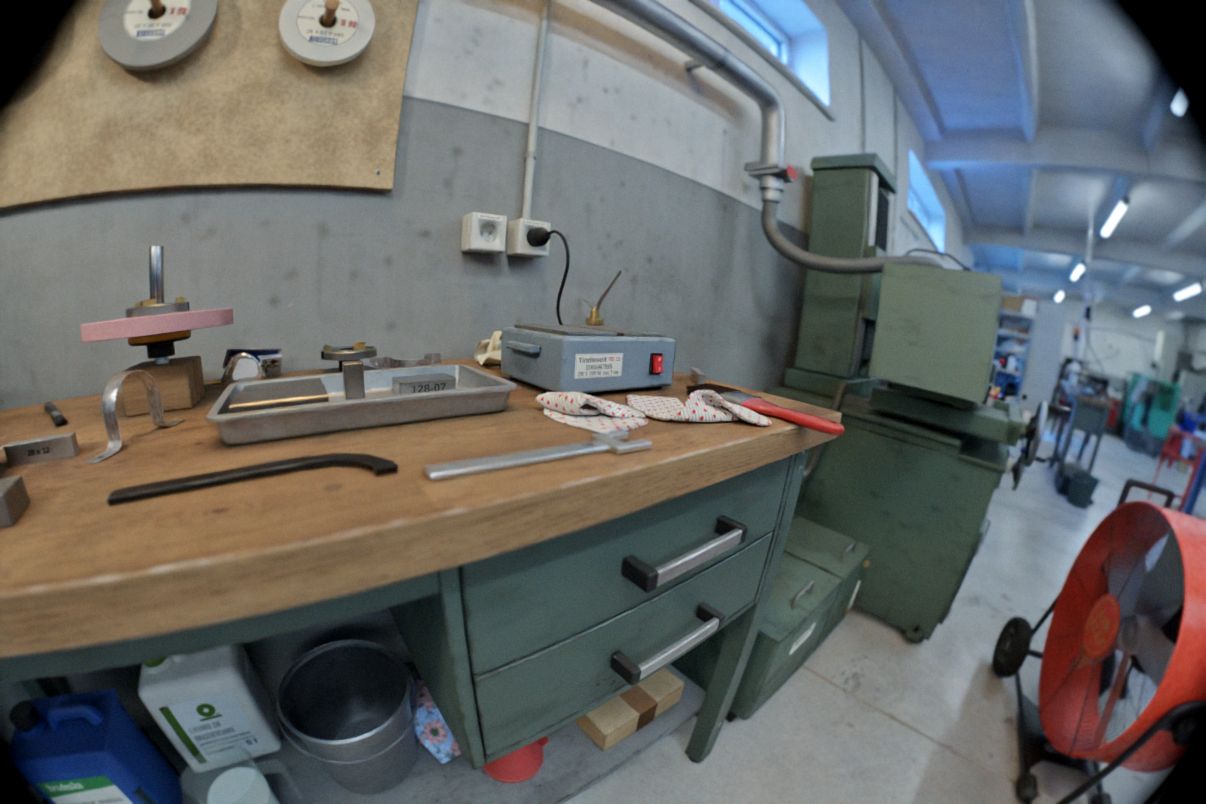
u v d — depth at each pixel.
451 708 0.348
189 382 0.375
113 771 0.252
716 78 1.042
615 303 1.049
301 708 0.532
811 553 1.138
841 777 0.727
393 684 0.640
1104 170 1.505
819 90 1.486
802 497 1.468
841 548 1.163
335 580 0.199
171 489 0.199
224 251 0.515
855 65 1.581
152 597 0.135
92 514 0.157
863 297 1.331
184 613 0.147
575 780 0.604
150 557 0.142
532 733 0.385
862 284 1.324
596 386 0.543
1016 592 1.327
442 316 0.794
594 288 0.998
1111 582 0.639
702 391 0.466
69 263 0.343
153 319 0.300
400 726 0.527
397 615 0.503
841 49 1.465
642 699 0.734
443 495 0.252
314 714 0.563
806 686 1.026
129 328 0.282
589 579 0.369
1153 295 3.564
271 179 0.513
